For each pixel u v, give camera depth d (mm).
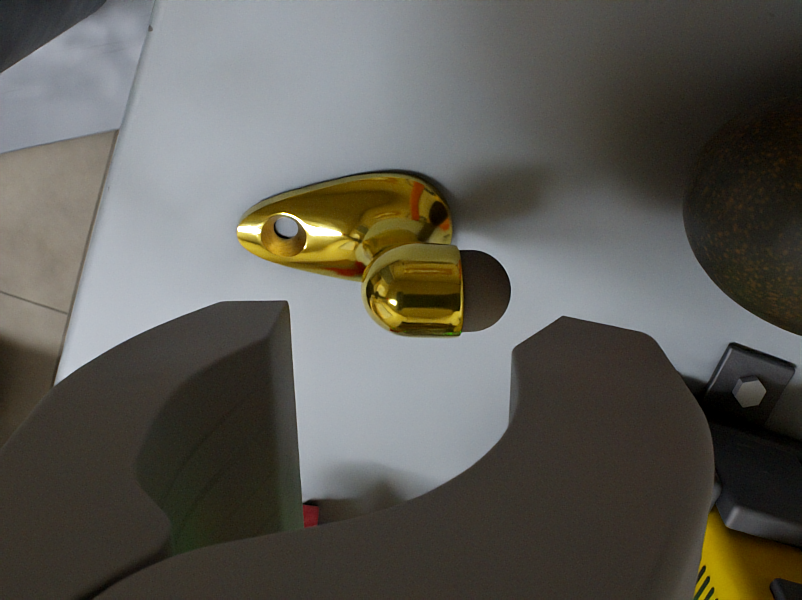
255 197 285
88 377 134
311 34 266
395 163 280
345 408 312
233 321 160
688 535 100
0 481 110
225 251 292
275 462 160
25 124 1183
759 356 301
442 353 304
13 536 101
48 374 1336
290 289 296
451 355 304
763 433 308
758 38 264
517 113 274
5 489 108
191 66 270
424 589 93
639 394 131
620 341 154
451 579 94
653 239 288
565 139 277
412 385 309
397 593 93
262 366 151
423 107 274
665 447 115
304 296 297
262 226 281
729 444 292
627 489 106
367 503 327
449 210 283
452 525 102
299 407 313
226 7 263
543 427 119
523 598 92
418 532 101
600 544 98
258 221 281
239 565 97
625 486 107
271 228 286
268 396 155
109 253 292
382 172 280
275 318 162
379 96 273
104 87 1164
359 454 319
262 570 96
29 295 1289
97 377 134
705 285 294
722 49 265
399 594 93
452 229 285
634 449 114
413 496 326
